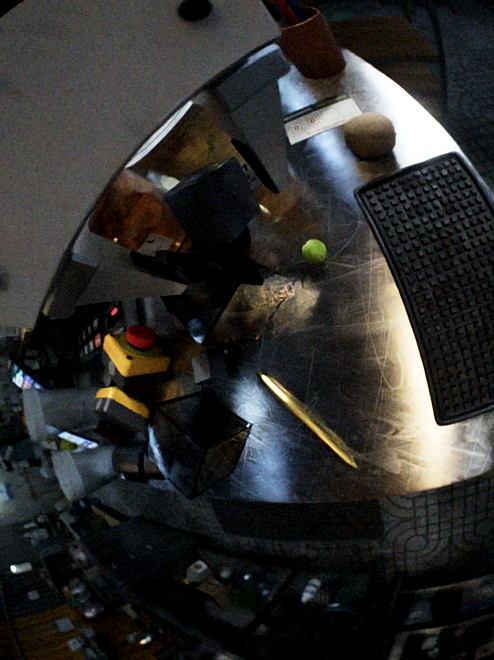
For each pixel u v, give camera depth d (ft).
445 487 2.701
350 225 0.672
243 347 0.892
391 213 0.584
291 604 3.417
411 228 0.569
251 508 4.622
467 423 0.508
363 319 0.672
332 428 0.728
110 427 1.177
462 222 0.484
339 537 3.614
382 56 1.443
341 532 3.600
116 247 0.275
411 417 0.600
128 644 2.326
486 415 0.476
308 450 0.772
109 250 0.257
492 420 0.464
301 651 1.572
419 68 1.654
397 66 1.841
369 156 0.567
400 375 0.619
